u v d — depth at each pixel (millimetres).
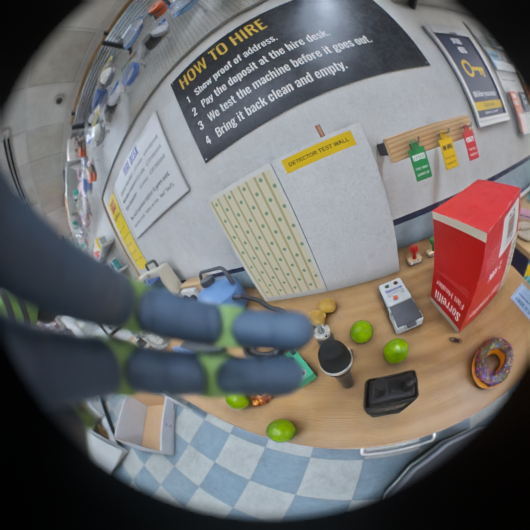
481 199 124
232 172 605
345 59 316
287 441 122
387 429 80
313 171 402
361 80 338
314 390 236
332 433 123
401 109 332
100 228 1385
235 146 560
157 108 580
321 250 480
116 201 998
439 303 222
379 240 410
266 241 526
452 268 174
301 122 463
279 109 460
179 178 679
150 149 673
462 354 98
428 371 132
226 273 652
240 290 668
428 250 381
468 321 130
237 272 801
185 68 458
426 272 340
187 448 342
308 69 371
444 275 201
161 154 662
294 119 465
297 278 546
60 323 1470
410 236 478
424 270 351
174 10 180
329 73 359
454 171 324
